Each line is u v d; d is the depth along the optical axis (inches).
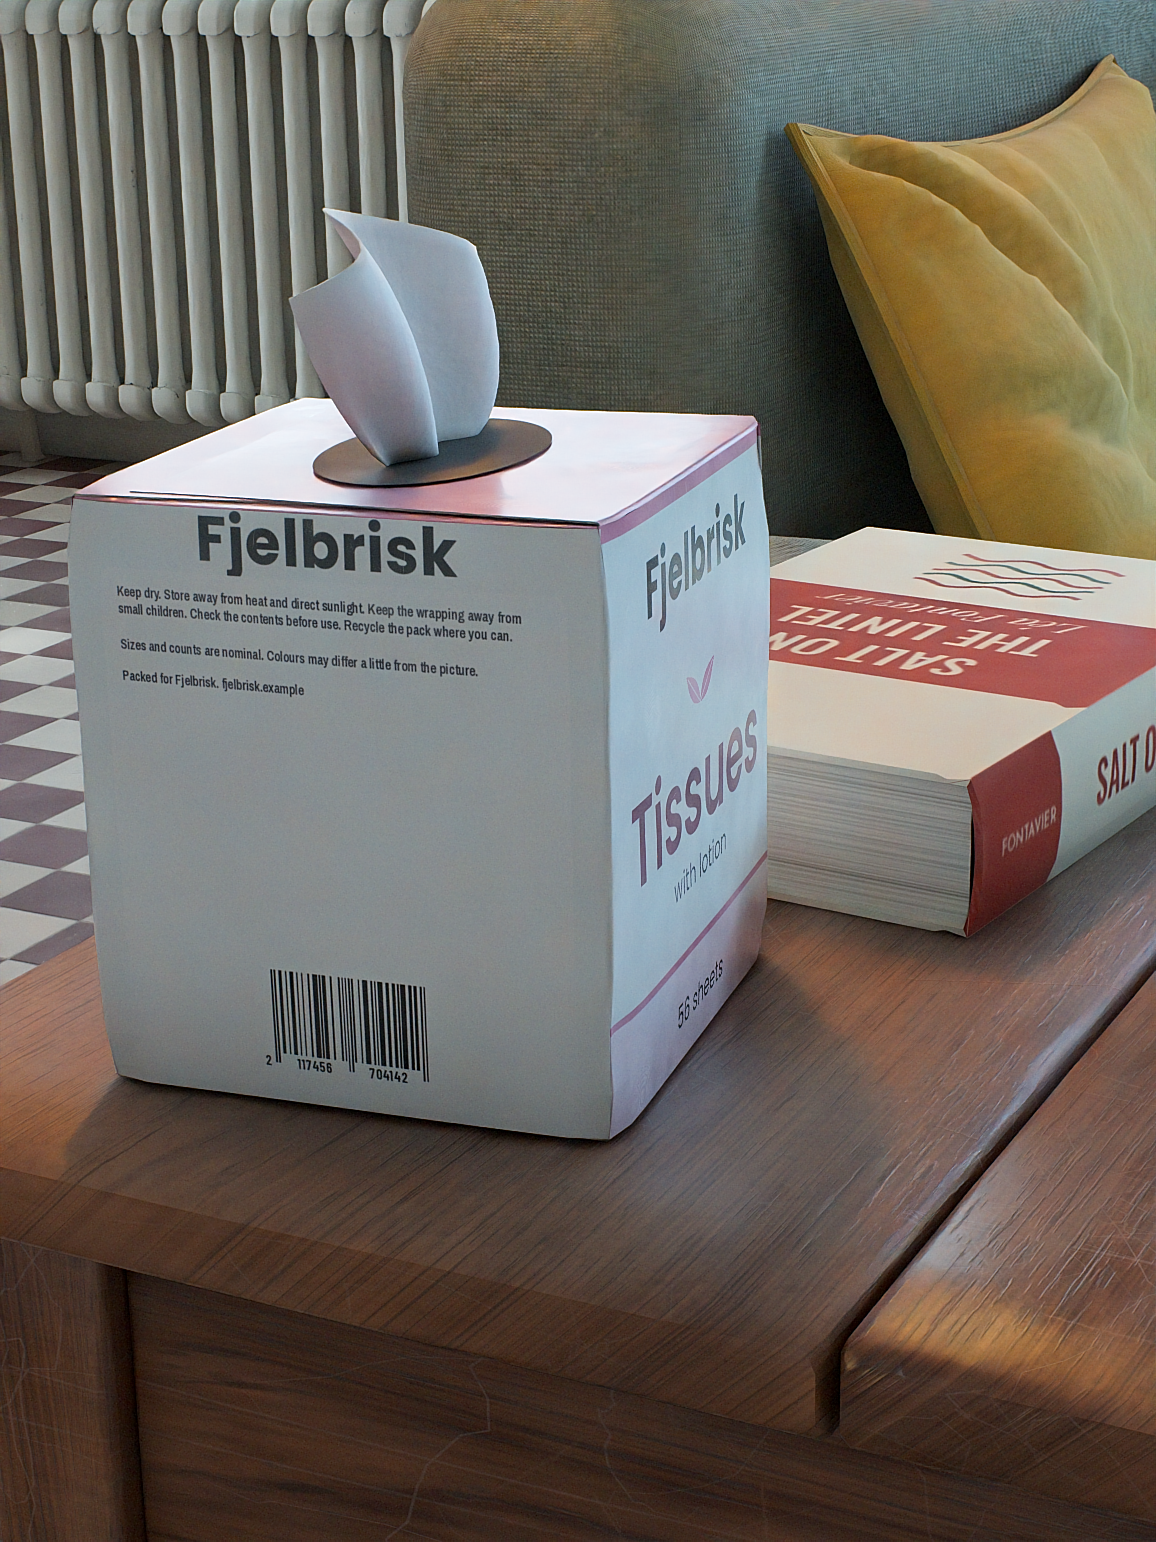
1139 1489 17.90
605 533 20.24
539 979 21.34
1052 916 26.20
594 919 21.04
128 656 21.70
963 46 54.33
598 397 46.54
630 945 21.44
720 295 46.21
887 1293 19.37
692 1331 19.17
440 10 46.63
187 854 22.05
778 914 26.40
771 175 46.93
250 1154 21.64
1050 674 28.41
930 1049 23.29
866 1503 20.50
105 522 21.43
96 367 163.52
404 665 20.91
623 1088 21.68
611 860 20.89
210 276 158.98
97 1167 21.51
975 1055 23.15
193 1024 22.52
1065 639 29.69
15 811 107.83
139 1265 21.40
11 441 176.76
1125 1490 17.95
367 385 21.58
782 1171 21.15
